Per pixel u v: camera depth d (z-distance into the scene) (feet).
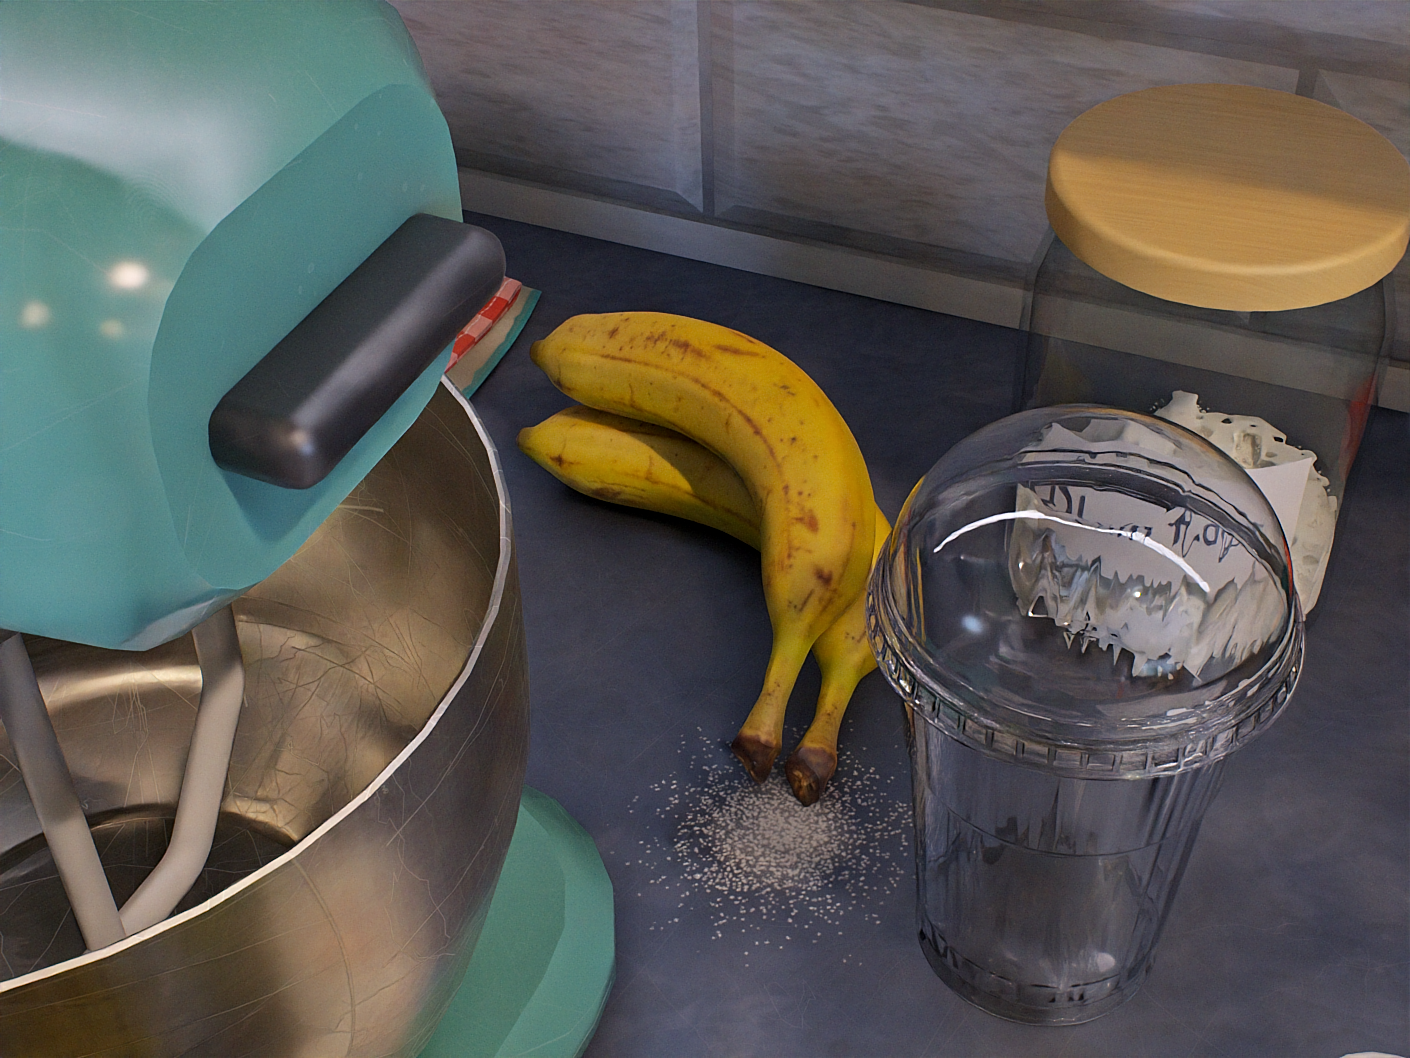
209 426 0.889
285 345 0.921
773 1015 1.676
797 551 1.859
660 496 2.095
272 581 1.641
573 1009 1.570
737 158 2.431
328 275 0.949
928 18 2.220
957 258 2.406
